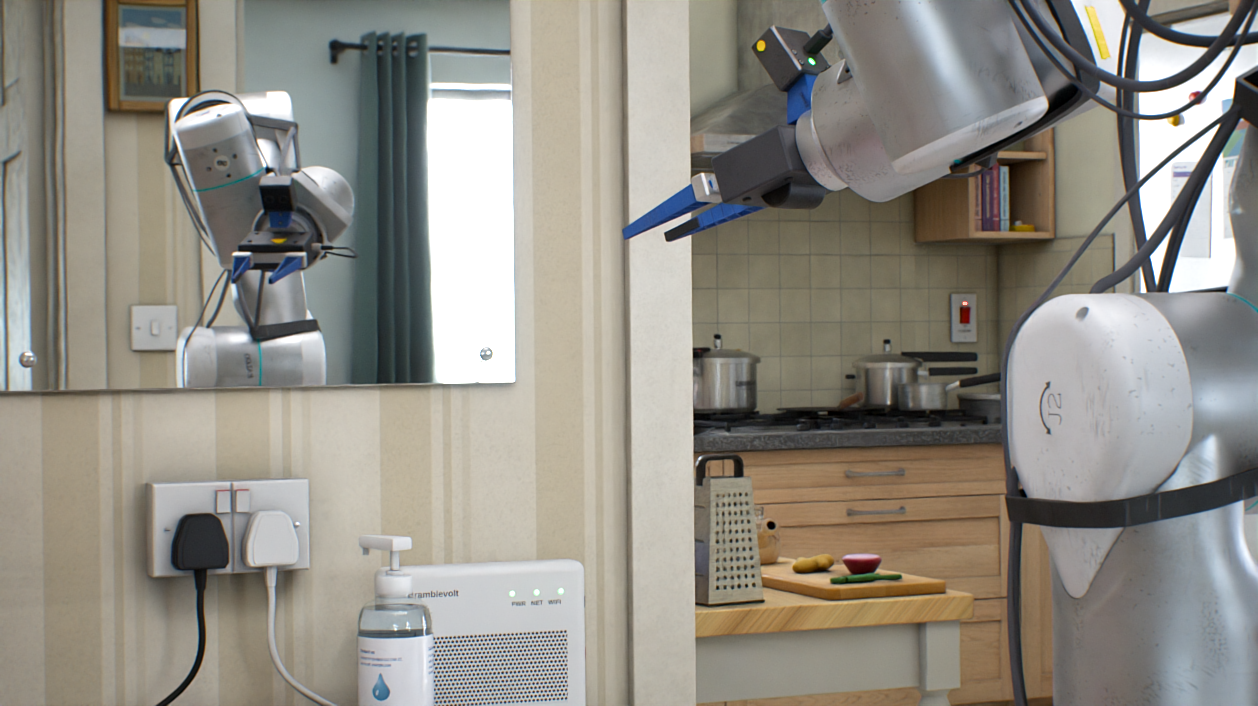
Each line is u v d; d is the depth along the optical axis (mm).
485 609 2149
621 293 2311
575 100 2290
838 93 1475
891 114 1346
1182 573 1143
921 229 6806
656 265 2309
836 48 6480
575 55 2290
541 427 2278
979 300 6929
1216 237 4864
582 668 2182
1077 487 1158
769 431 6073
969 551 6269
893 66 1334
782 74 1535
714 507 3562
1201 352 1148
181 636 2142
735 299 6616
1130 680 1154
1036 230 6720
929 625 3673
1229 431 1148
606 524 2306
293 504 2147
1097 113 6461
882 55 1336
